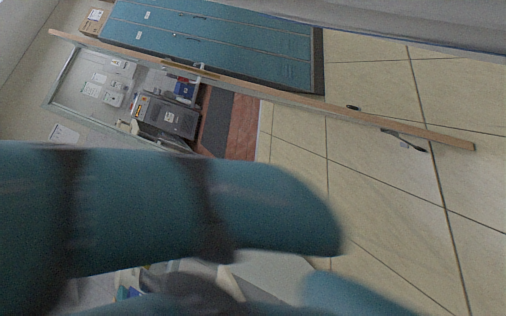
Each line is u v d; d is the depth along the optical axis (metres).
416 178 0.760
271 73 1.297
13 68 2.072
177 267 0.734
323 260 0.916
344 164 0.984
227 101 2.154
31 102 1.872
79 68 3.607
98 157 0.051
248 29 1.472
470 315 0.574
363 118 0.754
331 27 0.294
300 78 1.256
